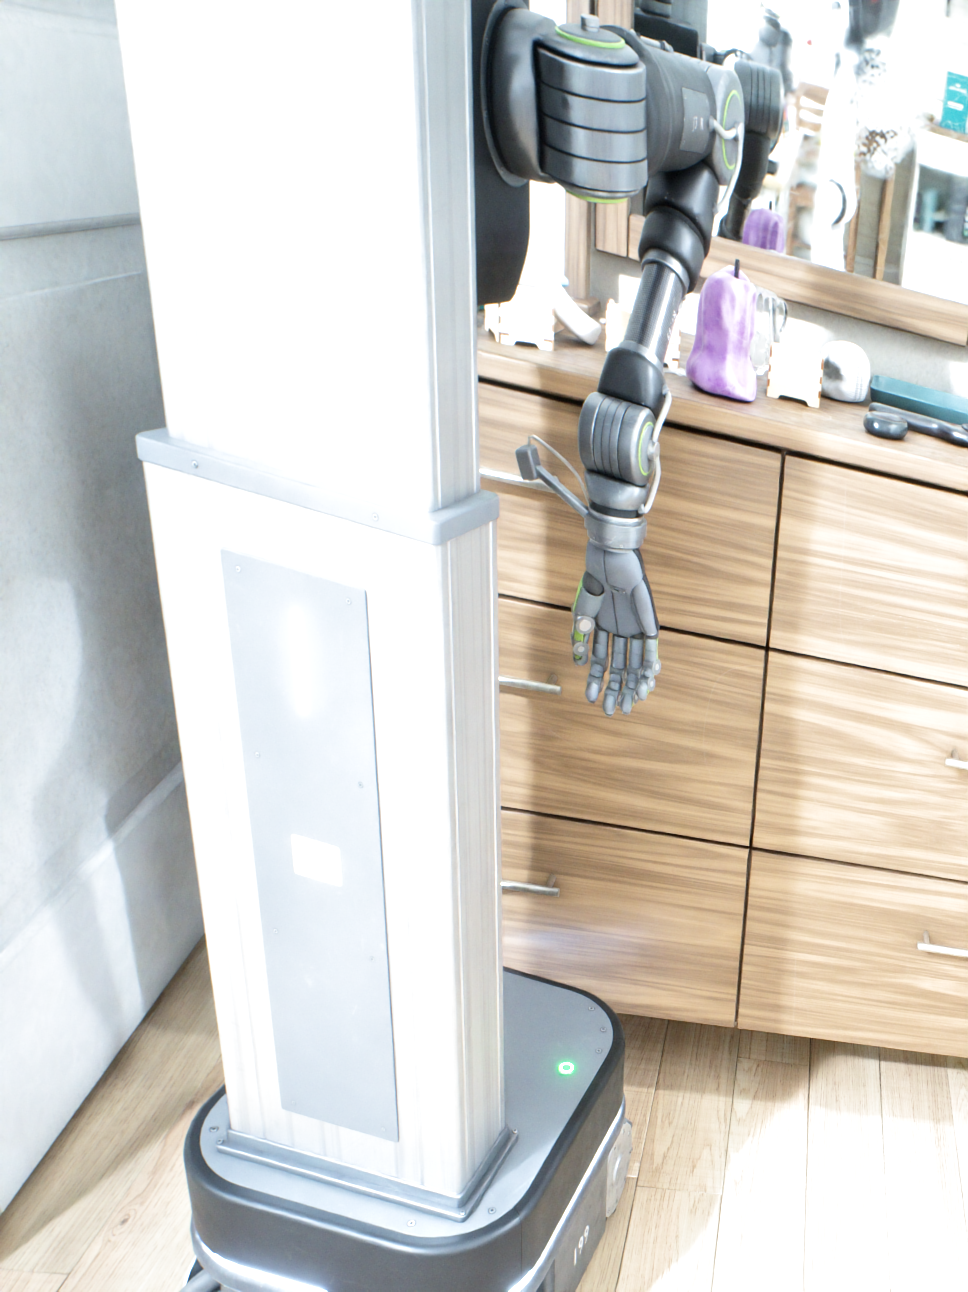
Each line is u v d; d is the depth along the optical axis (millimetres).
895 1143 1762
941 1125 1821
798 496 1363
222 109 784
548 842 1508
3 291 1195
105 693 1439
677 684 1440
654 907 1566
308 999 1052
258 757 959
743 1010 1652
